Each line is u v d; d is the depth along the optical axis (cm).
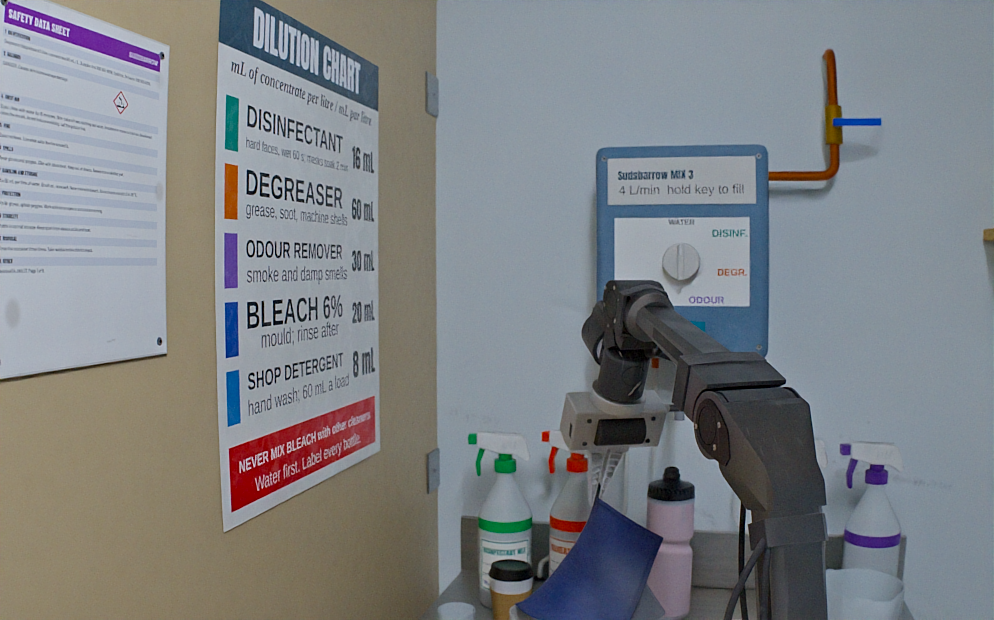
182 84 75.0
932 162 124.8
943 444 125.5
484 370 145.8
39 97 57.0
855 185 128.4
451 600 132.2
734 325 121.6
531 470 144.1
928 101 124.6
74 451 61.5
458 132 145.8
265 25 89.0
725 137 133.7
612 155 125.6
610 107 138.6
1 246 54.0
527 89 142.3
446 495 148.4
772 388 70.7
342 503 109.8
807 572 61.7
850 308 129.2
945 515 125.6
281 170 93.6
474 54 144.6
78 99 61.1
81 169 61.9
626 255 125.5
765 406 67.4
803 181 130.6
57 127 59.0
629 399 97.4
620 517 104.6
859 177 128.2
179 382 75.4
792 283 131.6
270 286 91.6
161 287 72.3
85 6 61.5
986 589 123.7
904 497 127.4
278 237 93.2
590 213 140.1
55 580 58.6
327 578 104.9
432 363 145.5
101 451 64.6
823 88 129.2
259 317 89.3
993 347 123.0
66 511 60.3
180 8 74.0
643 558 102.4
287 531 95.0
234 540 83.9
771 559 62.0
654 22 136.1
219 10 80.3
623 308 91.2
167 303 73.6
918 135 125.3
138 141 68.7
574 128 140.3
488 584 128.9
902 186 126.3
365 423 117.1
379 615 121.6
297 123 97.0
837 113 123.6
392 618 126.7
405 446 132.8
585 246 140.5
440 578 149.2
